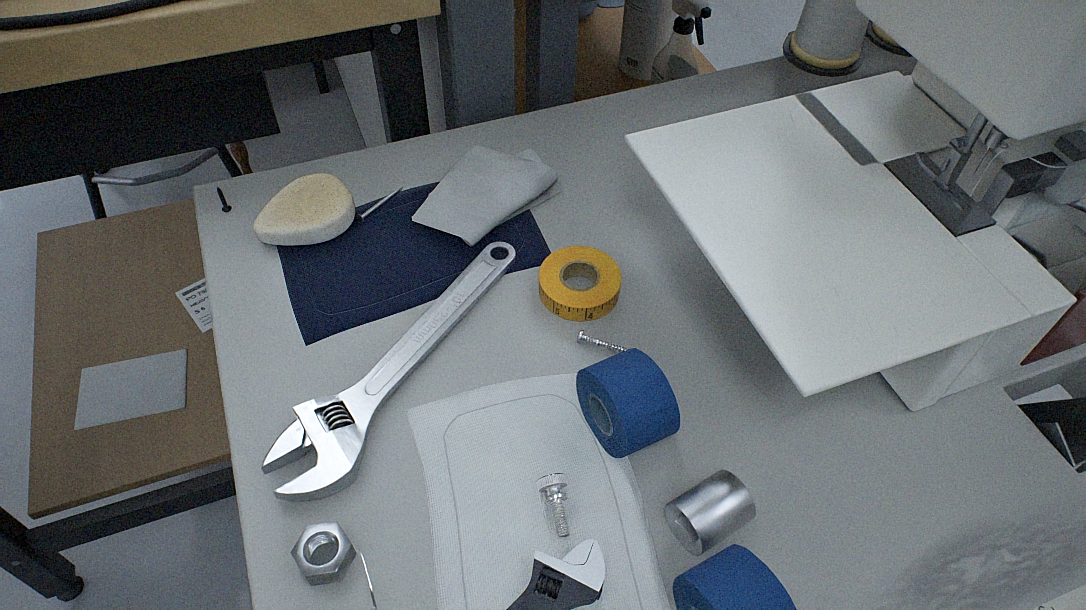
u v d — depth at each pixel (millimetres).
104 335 1236
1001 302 461
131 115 719
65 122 701
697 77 765
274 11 588
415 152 684
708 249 483
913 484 491
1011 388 551
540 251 611
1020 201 523
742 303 456
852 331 444
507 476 488
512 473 489
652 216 640
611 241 621
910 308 456
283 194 610
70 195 1720
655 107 733
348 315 566
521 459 495
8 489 1280
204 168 1787
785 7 2292
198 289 1300
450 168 672
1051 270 590
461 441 503
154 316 1263
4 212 1682
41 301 1277
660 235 626
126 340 1231
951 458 504
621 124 716
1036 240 549
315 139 1862
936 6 456
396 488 482
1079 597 449
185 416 1146
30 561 1055
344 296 577
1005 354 496
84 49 558
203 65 638
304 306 570
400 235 618
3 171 714
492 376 536
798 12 2275
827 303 457
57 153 720
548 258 586
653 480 489
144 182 1477
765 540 466
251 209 634
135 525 1098
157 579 1192
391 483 484
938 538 469
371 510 472
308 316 565
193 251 1355
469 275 584
